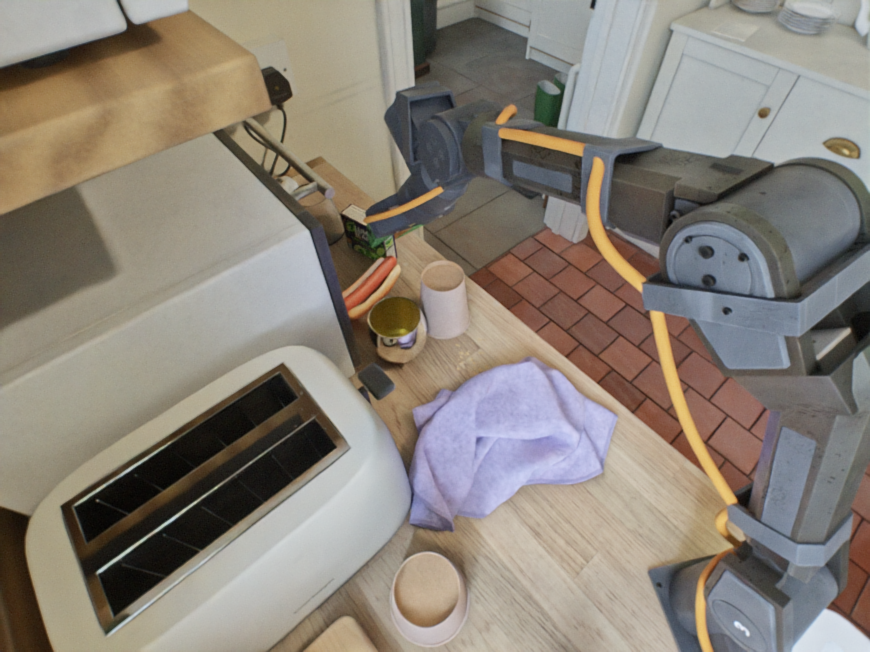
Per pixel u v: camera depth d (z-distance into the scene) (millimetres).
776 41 1314
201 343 377
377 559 460
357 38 804
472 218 2160
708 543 466
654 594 438
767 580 291
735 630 327
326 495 315
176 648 276
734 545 337
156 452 334
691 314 227
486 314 653
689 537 469
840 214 203
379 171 1035
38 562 288
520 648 413
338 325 488
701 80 1445
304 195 444
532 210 2193
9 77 212
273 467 353
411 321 623
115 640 263
